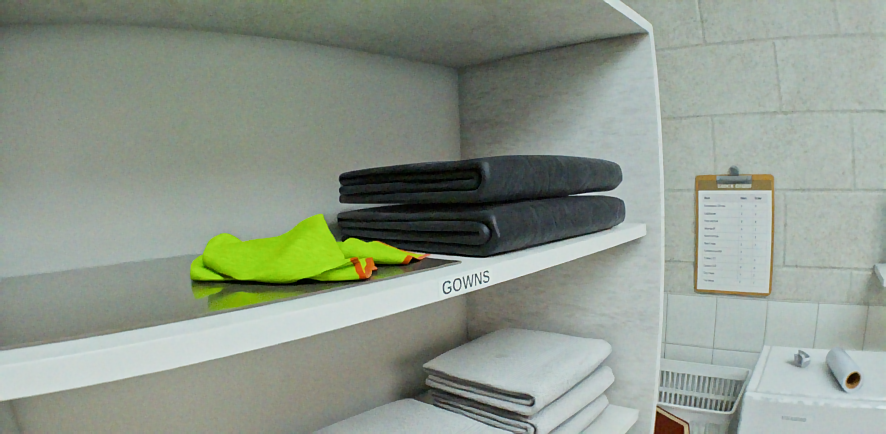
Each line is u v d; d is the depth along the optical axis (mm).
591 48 676
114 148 413
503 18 568
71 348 158
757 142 1123
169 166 468
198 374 490
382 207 559
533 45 698
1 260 303
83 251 385
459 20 570
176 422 459
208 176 508
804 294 1060
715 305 1223
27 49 313
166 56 454
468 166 420
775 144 1091
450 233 435
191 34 476
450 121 830
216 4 418
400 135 744
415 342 772
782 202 1091
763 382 812
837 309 994
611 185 597
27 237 331
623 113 655
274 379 573
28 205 332
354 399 674
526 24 594
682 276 1288
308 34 571
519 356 618
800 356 842
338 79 650
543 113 739
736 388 1183
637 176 651
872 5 852
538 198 521
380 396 713
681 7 1212
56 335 166
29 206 333
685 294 1280
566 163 500
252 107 550
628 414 655
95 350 162
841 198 982
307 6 472
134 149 433
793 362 874
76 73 367
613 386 693
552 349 639
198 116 494
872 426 601
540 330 772
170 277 332
